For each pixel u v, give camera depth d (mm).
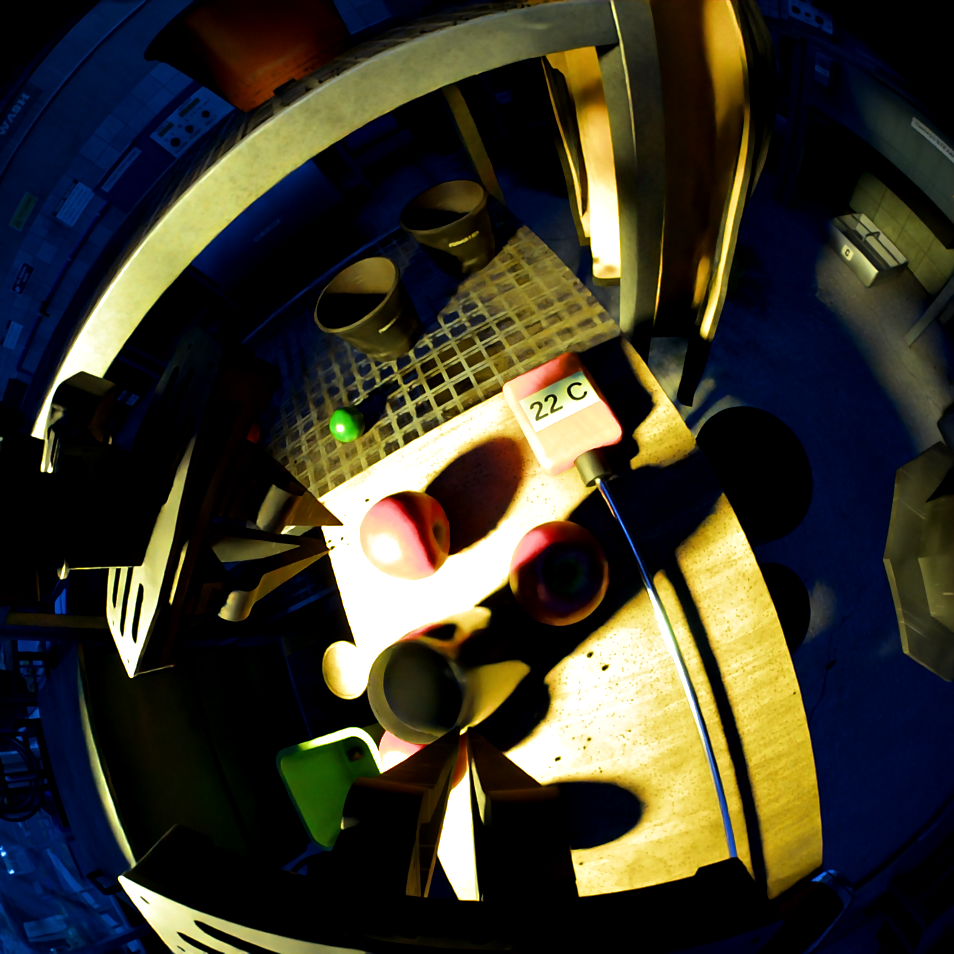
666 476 261
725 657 226
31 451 74
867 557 647
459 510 319
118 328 159
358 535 352
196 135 767
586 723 257
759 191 821
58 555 78
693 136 163
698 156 182
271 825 507
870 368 658
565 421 266
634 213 215
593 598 220
